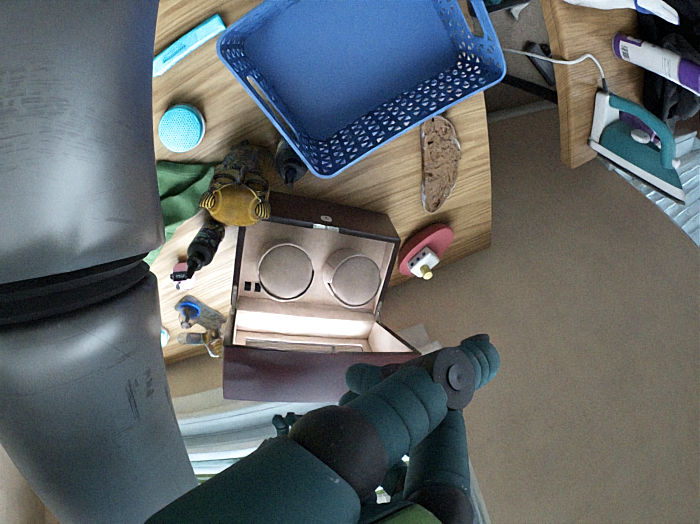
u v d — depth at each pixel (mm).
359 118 380
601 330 427
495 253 649
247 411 568
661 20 218
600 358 396
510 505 308
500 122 1076
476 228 579
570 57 352
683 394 249
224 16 255
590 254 541
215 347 588
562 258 567
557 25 316
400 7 280
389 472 100
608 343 404
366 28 297
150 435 54
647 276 434
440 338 561
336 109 370
